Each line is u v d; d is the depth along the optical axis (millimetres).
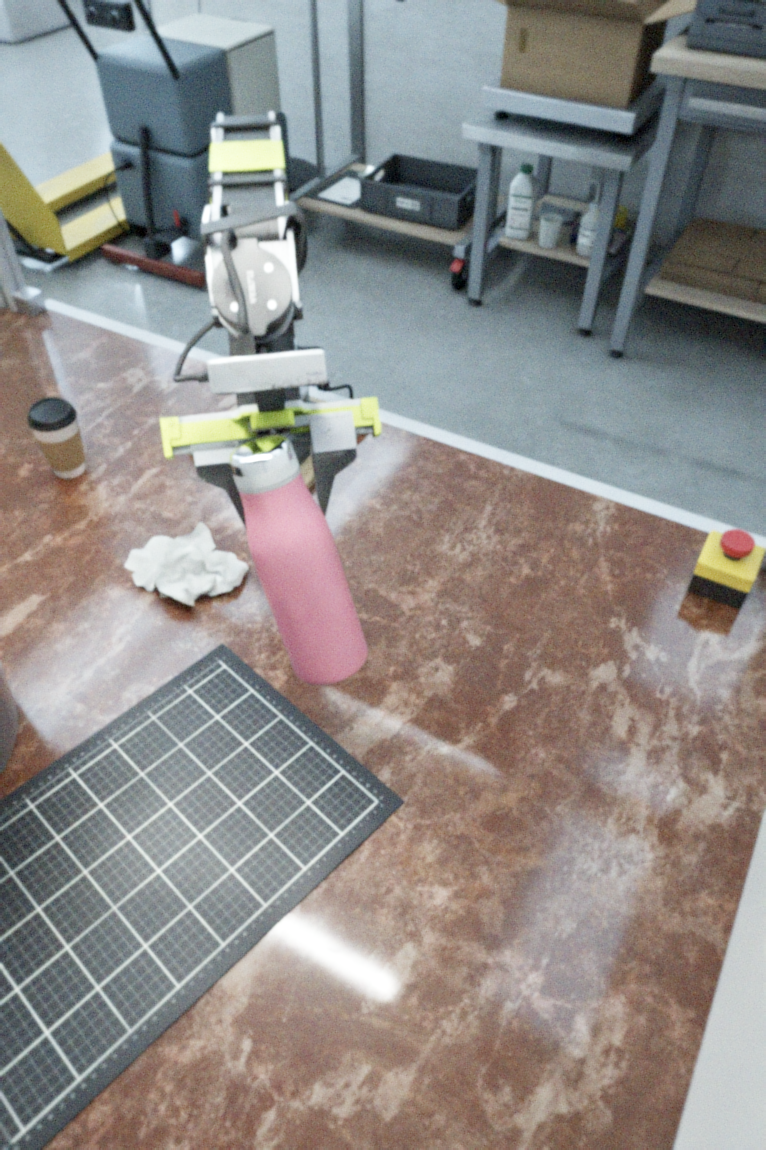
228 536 1133
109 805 856
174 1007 725
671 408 2610
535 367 2766
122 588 1067
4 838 831
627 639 1012
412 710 941
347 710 940
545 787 875
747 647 1005
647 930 774
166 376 1397
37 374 1399
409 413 2587
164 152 2937
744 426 2548
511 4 2372
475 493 1196
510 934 771
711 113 2191
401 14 3171
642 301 3069
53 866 811
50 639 1009
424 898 794
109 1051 701
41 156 4000
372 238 3414
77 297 3073
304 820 846
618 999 733
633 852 826
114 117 2930
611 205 2570
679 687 964
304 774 882
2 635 1013
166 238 3020
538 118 2608
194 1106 677
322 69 3464
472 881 806
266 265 642
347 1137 662
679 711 941
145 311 3005
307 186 3351
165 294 3090
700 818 852
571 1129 667
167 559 1090
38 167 3908
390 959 756
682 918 782
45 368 1412
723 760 898
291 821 845
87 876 805
